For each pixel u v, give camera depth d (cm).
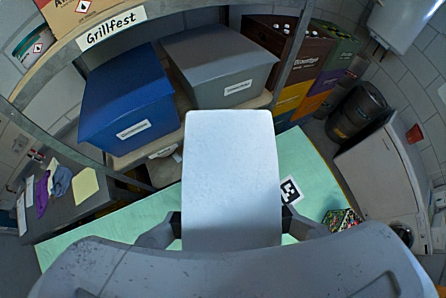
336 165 135.7
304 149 50.9
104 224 40.1
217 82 36.2
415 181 45.8
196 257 5.8
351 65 85.5
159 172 83.5
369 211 101.6
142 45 44.0
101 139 32.2
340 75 82.1
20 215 32.5
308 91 88.5
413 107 55.3
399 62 50.0
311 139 153.5
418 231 37.1
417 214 42.1
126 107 30.4
